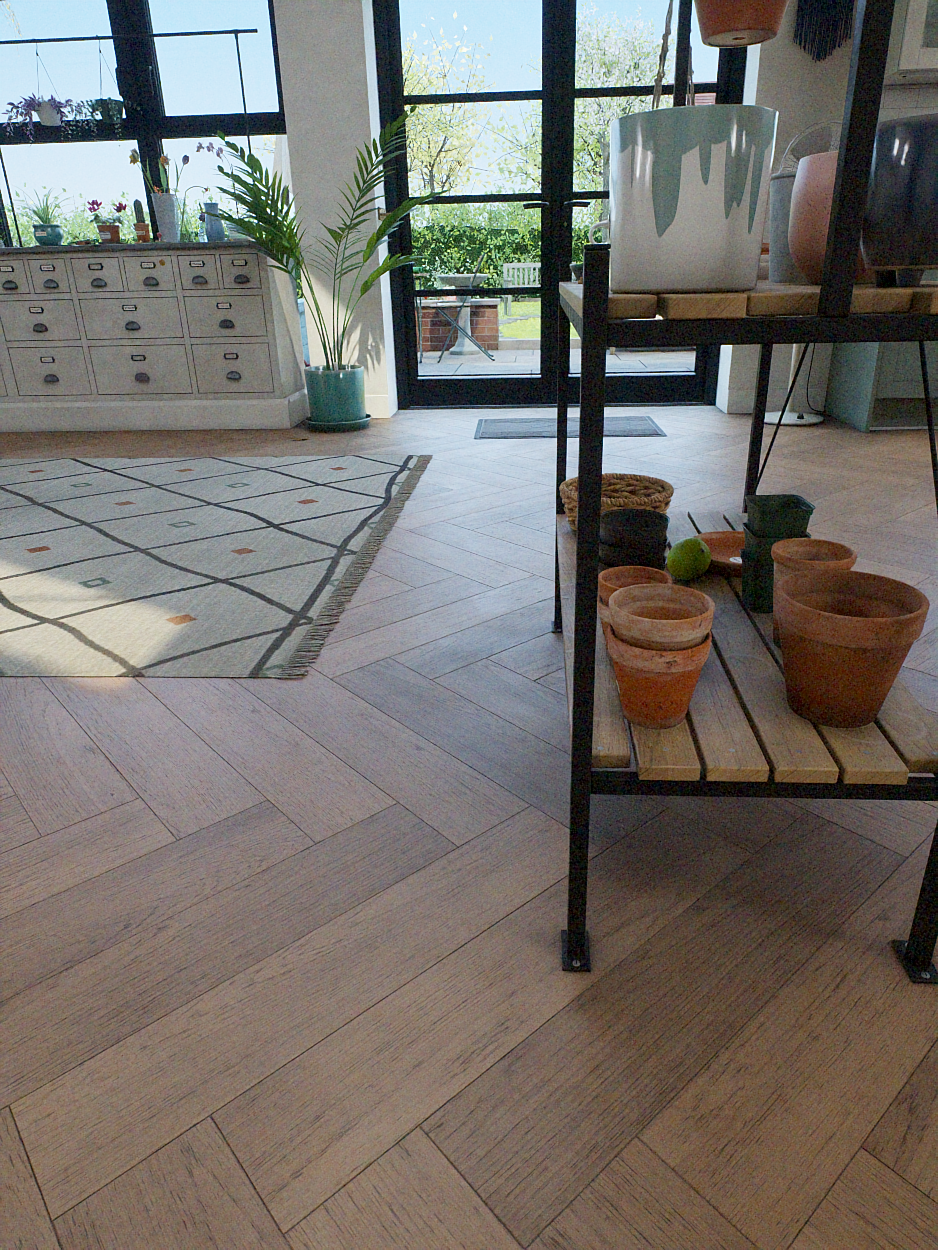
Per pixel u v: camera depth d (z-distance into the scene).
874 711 0.874
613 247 0.724
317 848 1.119
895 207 0.673
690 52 1.408
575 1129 0.746
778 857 1.081
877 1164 0.710
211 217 3.895
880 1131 0.737
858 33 0.579
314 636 1.777
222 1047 0.834
